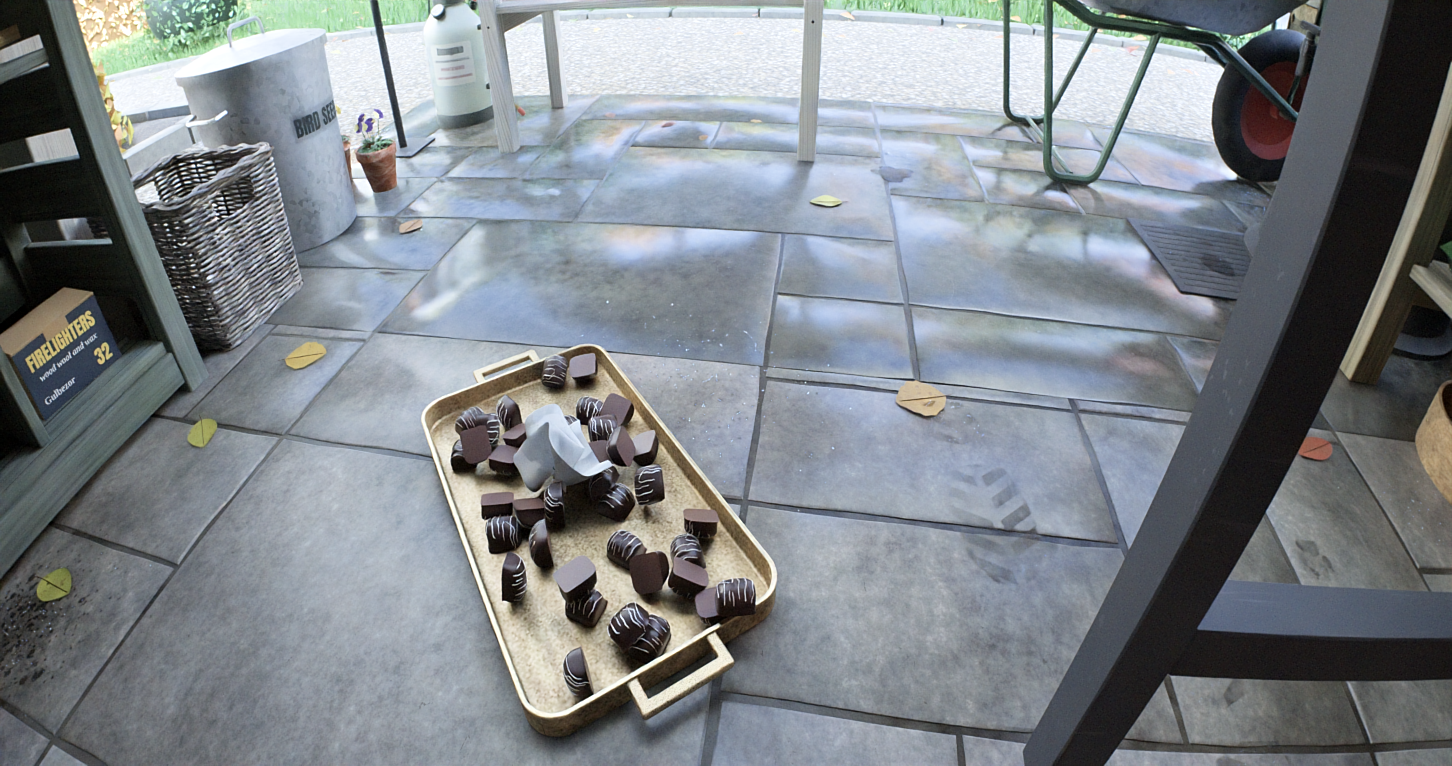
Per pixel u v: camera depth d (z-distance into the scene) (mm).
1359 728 477
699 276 1149
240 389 963
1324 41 203
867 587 657
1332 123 203
